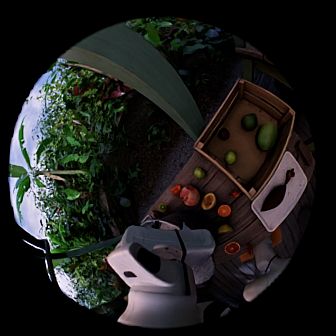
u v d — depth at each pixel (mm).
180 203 452
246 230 231
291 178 105
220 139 319
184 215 371
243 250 210
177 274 57
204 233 153
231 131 285
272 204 147
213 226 335
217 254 291
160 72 111
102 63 53
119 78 117
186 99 204
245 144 251
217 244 305
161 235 158
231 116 275
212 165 358
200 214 382
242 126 250
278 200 127
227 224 295
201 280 166
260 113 179
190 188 356
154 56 75
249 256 235
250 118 184
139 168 1808
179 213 411
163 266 64
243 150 259
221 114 242
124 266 56
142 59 74
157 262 65
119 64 64
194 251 103
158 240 144
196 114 277
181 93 180
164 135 1436
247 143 245
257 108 185
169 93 165
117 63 61
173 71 119
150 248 120
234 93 188
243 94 191
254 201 218
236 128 269
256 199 213
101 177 3212
